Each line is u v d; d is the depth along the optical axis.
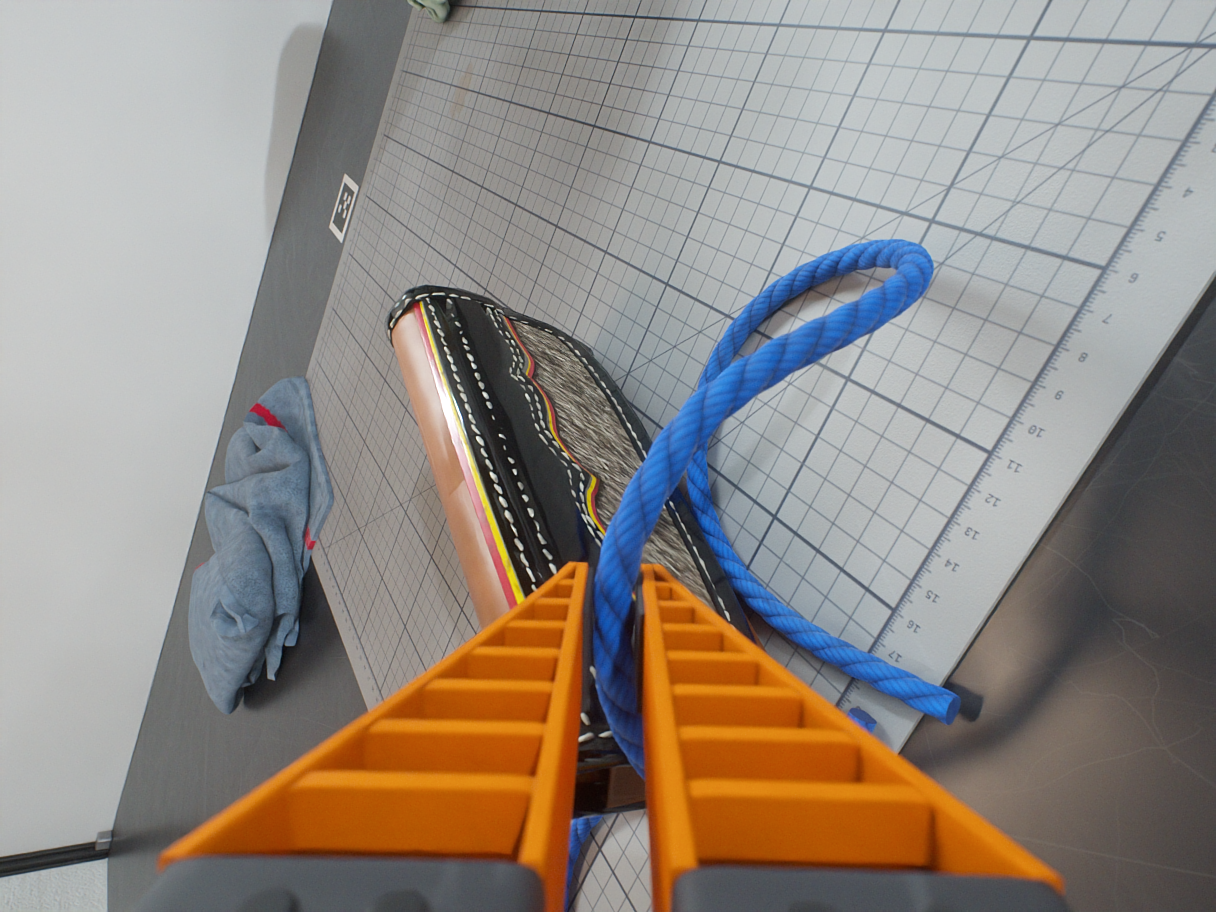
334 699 0.523
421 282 0.499
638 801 0.193
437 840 0.073
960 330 0.202
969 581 0.191
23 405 0.821
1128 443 0.170
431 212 0.502
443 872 0.060
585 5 0.381
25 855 1.078
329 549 0.567
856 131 0.239
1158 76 0.175
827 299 0.238
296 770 0.074
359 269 0.602
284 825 0.072
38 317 0.790
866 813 0.072
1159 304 0.168
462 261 0.454
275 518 0.598
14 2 0.675
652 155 0.320
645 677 0.116
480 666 0.103
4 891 1.526
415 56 0.567
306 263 0.737
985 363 0.196
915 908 0.058
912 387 0.211
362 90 0.668
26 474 0.854
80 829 1.110
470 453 0.222
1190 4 0.172
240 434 0.727
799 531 0.234
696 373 0.280
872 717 0.206
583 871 0.291
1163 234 0.169
